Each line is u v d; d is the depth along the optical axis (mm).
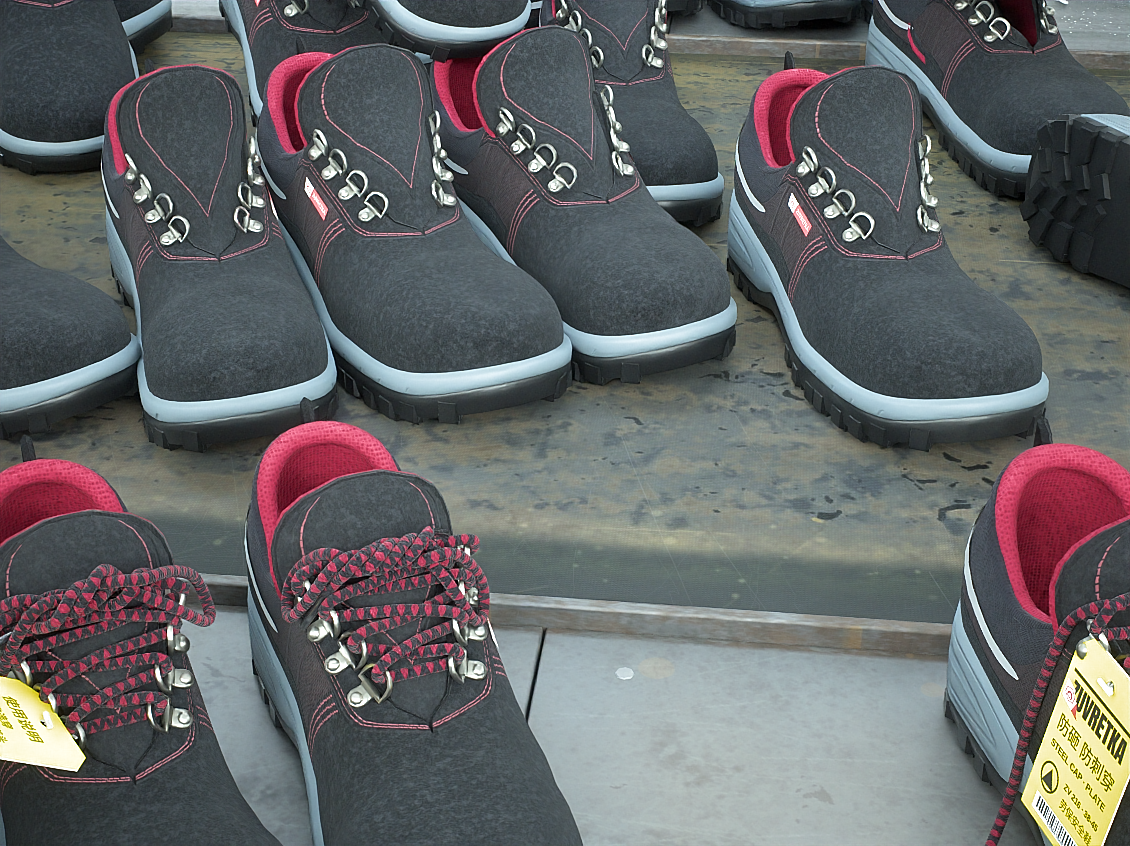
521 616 898
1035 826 748
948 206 1325
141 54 1589
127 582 700
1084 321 1174
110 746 699
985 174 1338
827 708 846
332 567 722
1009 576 771
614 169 1147
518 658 877
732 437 1051
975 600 789
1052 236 1234
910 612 909
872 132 1080
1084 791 701
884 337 1016
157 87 1062
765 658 878
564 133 1133
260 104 1360
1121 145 1175
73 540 721
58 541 720
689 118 1280
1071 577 718
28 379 1014
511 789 699
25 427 1025
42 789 694
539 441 1046
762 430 1057
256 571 805
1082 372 1117
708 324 1072
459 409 1031
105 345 1030
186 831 677
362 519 746
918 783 804
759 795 797
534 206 1134
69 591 693
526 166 1139
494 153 1159
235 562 944
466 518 979
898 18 1453
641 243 1094
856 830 779
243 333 1008
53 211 1311
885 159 1075
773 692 856
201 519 977
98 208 1316
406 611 728
